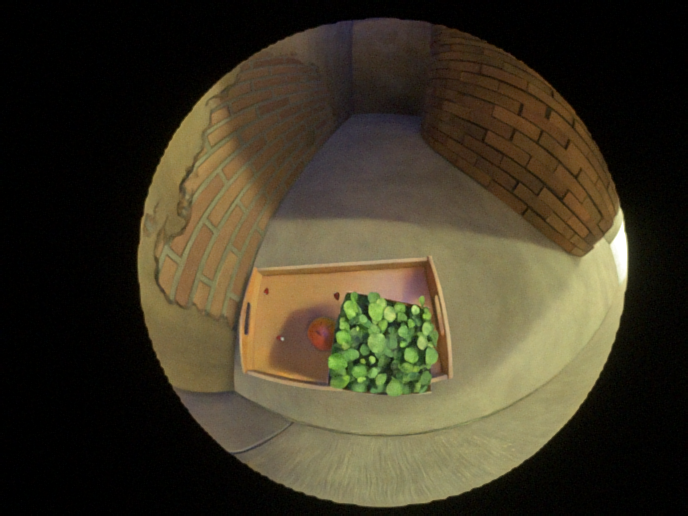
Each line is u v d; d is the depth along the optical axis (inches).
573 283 16.87
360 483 2.25
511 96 9.45
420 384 8.63
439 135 29.91
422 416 10.25
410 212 22.08
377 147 33.67
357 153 31.69
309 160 29.99
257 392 9.91
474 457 3.39
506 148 17.89
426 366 9.80
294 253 18.43
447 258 18.63
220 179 9.37
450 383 11.89
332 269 15.92
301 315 14.11
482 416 9.34
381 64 34.17
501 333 14.08
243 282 15.30
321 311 14.45
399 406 10.91
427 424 9.72
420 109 57.26
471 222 21.85
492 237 20.69
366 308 11.31
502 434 4.74
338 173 27.08
